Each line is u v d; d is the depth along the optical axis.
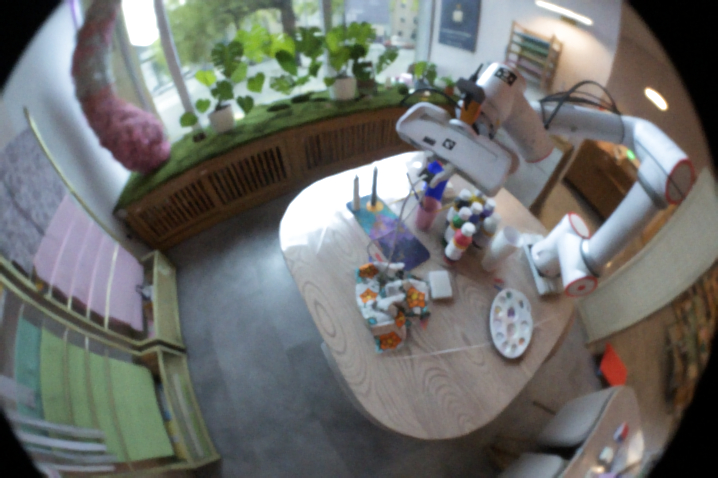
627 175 1.028
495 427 0.815
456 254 0.593
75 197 0.592
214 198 1.605
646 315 0.376
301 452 0.842
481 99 0.202
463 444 0.795
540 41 0.695
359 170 0.929
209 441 0.788
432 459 0.771
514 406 0.865
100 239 0.819
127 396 0.564
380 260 0.666
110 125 0.763
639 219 0.155
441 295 0.573
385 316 0.548
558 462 0.225
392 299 0.531
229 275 1.502
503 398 0.398
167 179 1.228
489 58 1.413
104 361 0.543
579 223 0.419
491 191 0.252
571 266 0.389
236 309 1.351
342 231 0.735
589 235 0.392
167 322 1.133
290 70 1.438
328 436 0.904
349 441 0.884
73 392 0.246
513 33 0.850
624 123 0.128
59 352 0.270
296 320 1.309
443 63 1.988
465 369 0.464
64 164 0.506
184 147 1.493
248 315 1.327
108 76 0.545
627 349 0.729
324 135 1.785
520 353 0.446
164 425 0.724
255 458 0.795
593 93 0.636
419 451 0.814
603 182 1.499
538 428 0.715
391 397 0.445
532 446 0.647
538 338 0.475
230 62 1.136
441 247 0.685
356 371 0.487
